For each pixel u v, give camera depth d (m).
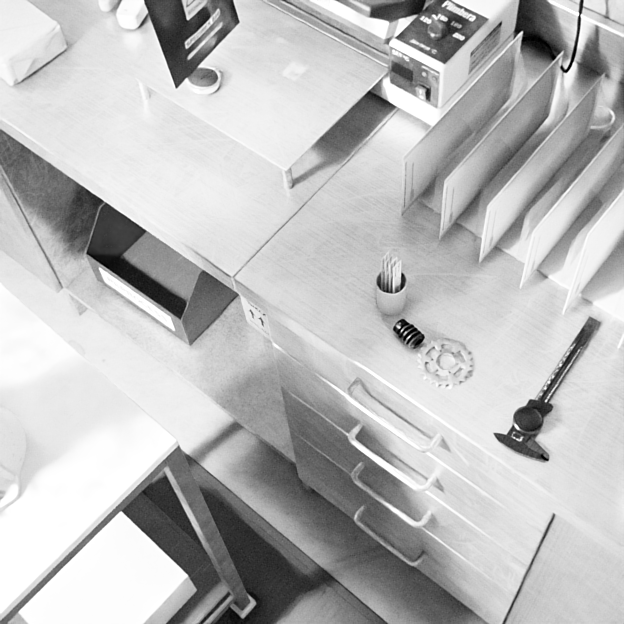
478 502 1.406
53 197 2.068
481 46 1.391
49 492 1.193
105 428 1.233
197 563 1.825
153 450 1.213
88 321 2.381
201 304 2.114
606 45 1.435
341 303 1.306
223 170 1.438
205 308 2.139
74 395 1.260
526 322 1.272
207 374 2.136
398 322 1.259
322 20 1.509
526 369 1.237
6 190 1.959
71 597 1.706
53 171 2.023
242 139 1.385
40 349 1.299
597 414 1.199
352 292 1.314
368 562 2.030
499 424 1.201
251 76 1.447
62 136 1.494
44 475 1.205
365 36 1.465
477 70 1.437
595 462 1.168
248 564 2.040
